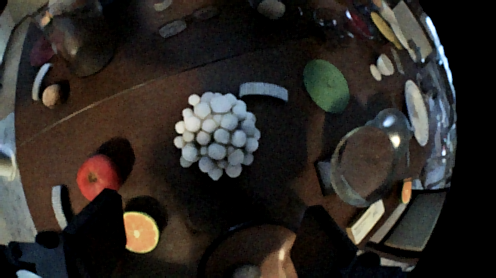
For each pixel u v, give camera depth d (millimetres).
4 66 1063
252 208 297
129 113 313
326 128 338
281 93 322
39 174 271
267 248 259
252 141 247
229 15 375
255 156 315
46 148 284
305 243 77
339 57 381
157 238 248
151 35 349
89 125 302
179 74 335
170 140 310
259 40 366
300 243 82
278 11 341
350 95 361
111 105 313
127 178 291
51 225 253
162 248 271
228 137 237
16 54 1103
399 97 387
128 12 359
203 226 285
